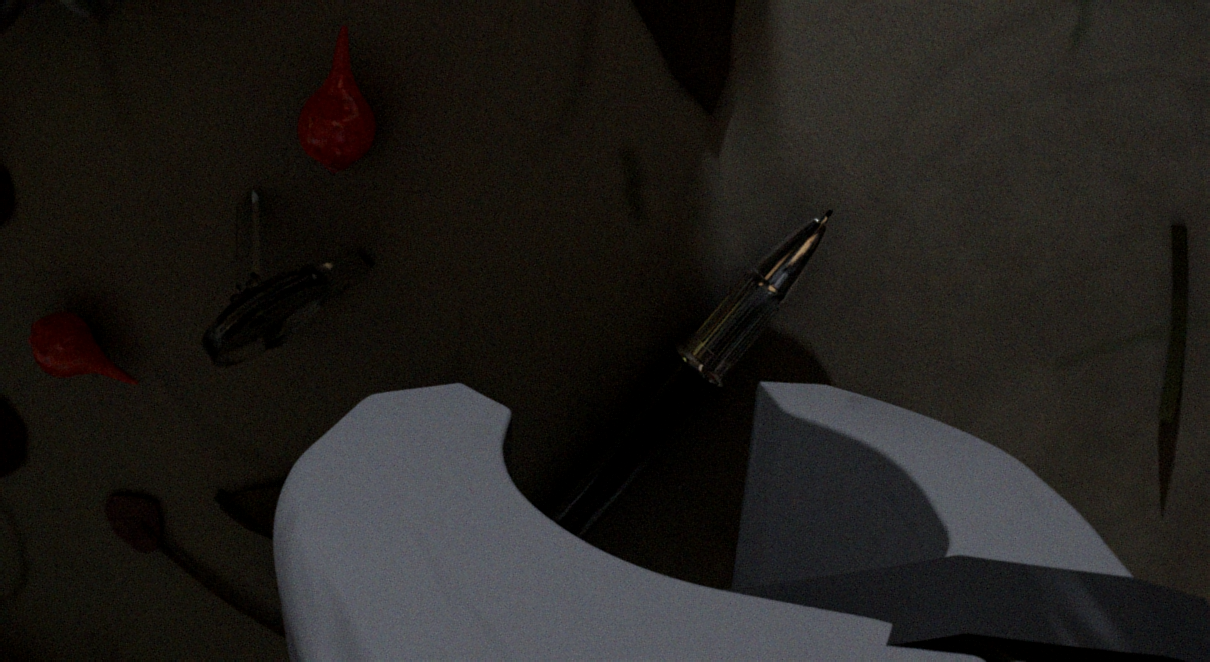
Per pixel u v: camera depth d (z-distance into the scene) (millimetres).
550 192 181
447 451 99
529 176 181
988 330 185
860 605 72
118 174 185
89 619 227
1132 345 183
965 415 191
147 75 178
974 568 72
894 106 171
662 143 177
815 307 186
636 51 171
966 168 174
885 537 100
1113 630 62
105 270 192
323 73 176
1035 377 187
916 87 170
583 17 170
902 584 73
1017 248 179
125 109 180
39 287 195
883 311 185
